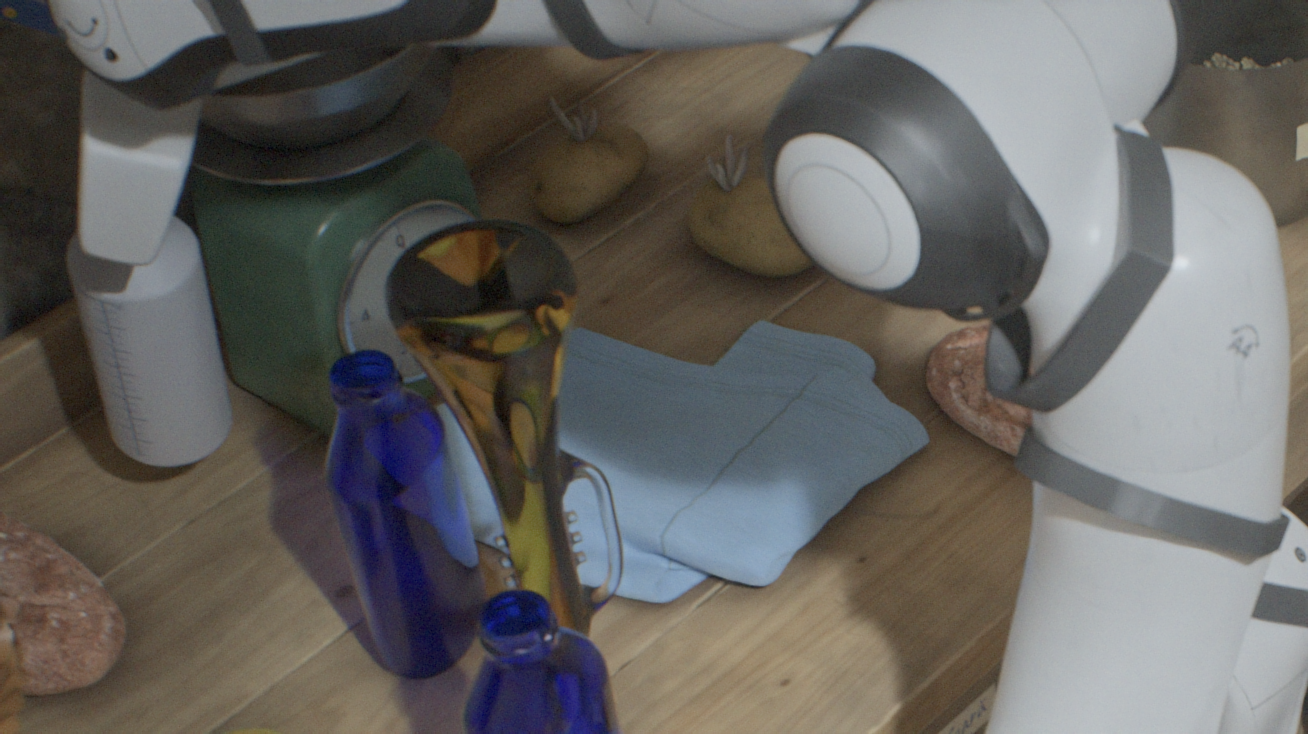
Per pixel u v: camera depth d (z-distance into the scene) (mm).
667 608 1573
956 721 1643
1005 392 1109
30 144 1616
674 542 1563
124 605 1583
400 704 1523
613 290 1783
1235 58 1904
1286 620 1277
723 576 1566
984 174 1013
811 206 1024
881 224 1014
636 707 1518
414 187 1610
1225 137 1760
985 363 1135
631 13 1098
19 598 1521
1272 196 1797
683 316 1762
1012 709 1211
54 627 1512
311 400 1659
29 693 1523
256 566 1604
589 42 1119
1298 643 1292
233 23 1144
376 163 1540
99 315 1478
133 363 1506
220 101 1480
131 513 1639
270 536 1622
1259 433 1119
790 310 1765
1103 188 1061
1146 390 1082
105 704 1527
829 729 1504
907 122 998
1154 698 1186
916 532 1614
